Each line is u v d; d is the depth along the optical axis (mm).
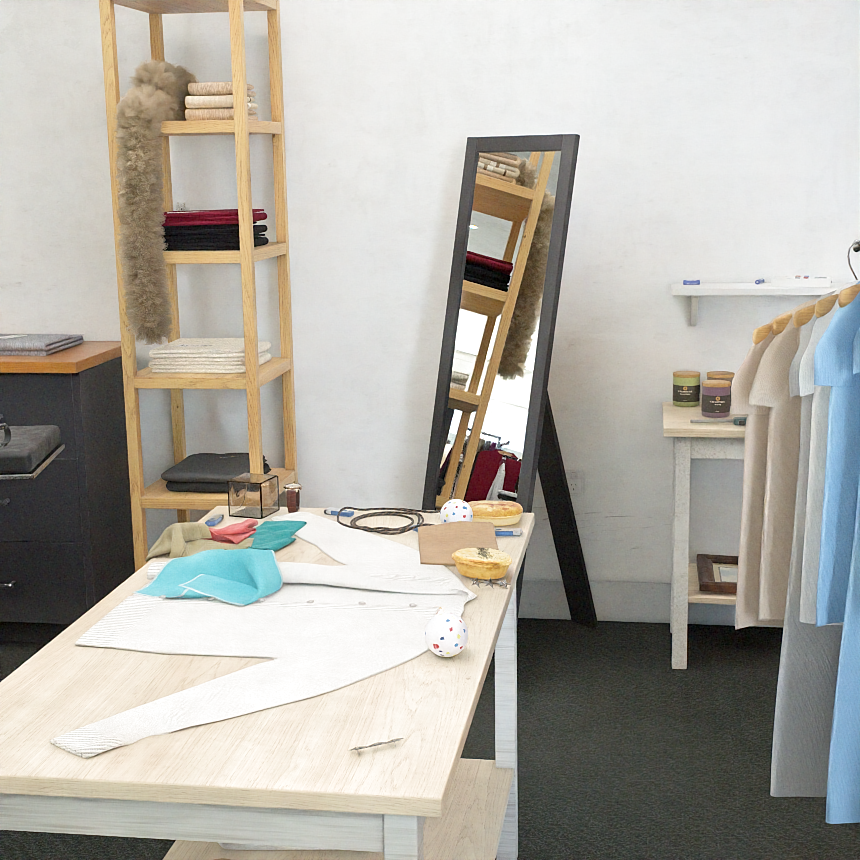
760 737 3550
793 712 2562
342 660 2024
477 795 2775
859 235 4101
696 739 3543
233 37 3778
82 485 4154
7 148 4461
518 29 4138
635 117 4135
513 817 2914
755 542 2632
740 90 4073
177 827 1706
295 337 4435
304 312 4414
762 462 2601
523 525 2758
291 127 4303
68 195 4460
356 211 4323
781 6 4011
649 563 4399
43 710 1876
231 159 4353
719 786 3281
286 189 4257
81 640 2130
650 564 4399
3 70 4412
